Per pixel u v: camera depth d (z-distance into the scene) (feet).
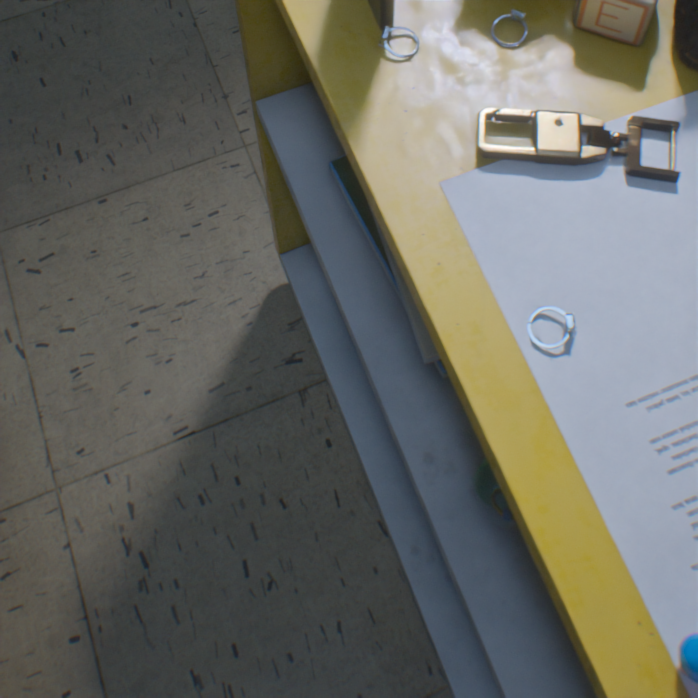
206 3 4.712
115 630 3.322
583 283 1.688
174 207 4.148
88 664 3.271
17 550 3.458
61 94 4.455
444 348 1.636
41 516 3.516
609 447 1.545
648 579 1.446
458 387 1.627
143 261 4.022
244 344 3.833
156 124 4.363
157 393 3.739
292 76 2.942
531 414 1.575
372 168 1.813
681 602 1.430
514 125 1.856
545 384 1.599
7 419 3.697
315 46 1.959
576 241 1.729
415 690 3.216
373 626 3.315
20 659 3.282
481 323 1.655
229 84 4.467
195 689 3.228
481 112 1.834
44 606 3.364
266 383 3.751
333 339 3.570
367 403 3.447
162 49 4.576
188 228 4.096
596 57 1.934
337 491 3.543
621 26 1.910
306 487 3.552
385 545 3.446
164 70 4.514
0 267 4.019
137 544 3.462
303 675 3.244
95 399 3.731
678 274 1.694
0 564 3.436
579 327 1.648
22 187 4.210
